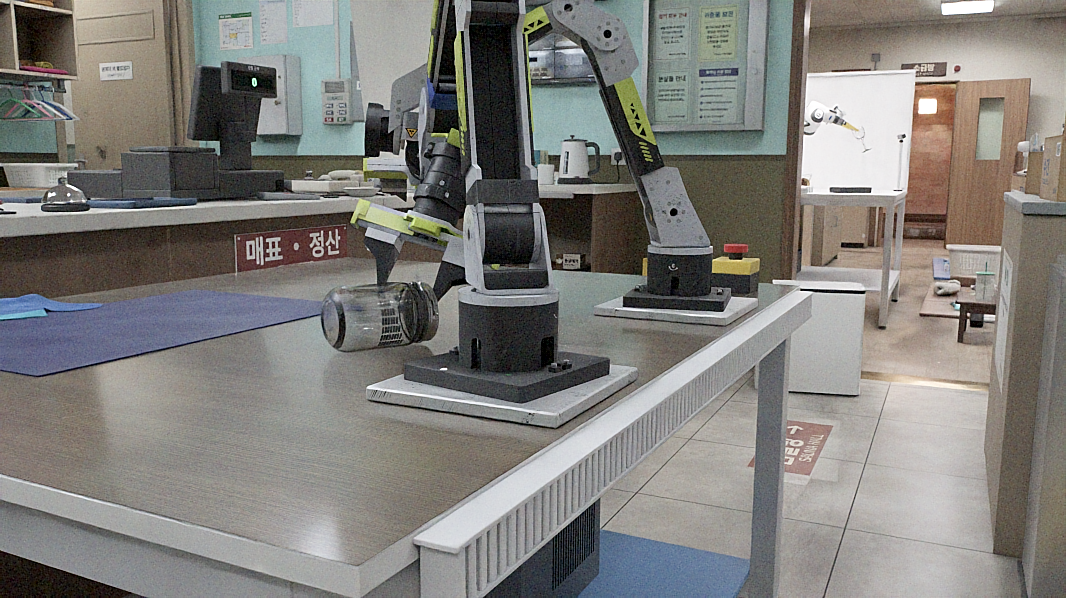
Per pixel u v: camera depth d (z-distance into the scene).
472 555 0.523
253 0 5.433
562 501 0.636
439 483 0.597
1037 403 2.115
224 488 0.586
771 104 4.192
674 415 0.865
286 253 2.213
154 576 0.567
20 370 0.910
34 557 0.624
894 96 6.385
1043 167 2.339
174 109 5.836
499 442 0.686
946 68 10.463
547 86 4.672
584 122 4.610
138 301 1.369
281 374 0.905
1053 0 9.215
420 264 1.913
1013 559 2.246
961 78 10.421
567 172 4.370
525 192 0.824
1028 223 2.146
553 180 4.252
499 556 0.557
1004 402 2.283
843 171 6.601
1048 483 1.908
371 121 1.201
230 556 0.517
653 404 0.809
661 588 1.583
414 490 0.584
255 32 5.460
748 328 1.190
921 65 10.573
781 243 4.257
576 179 4.365
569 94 4.625
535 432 0.712
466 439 0.693
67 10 4.434
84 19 5.850
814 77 6.602
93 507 0.570
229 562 0.518
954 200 10.546
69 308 1.281
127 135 5.825
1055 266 2.010
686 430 3.331
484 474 0.615
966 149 10.399
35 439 0.689
